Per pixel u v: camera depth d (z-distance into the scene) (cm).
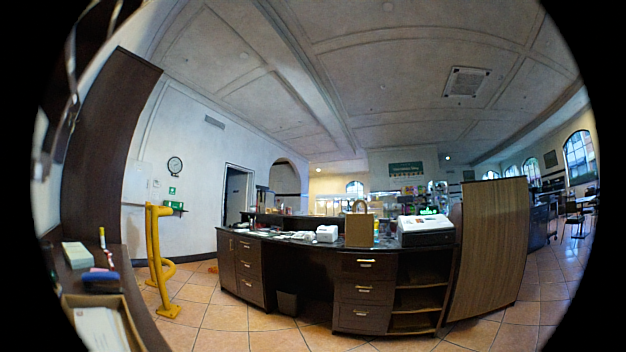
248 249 140.4
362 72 216.2
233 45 154.8
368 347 73.2
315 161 719.1
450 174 701.3
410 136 427.5
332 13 120.5
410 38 135.2
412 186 432.3
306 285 170.8
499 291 51.0
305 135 458.5
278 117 359.0
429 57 156.3
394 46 155.8
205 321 84.7
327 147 550.3
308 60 196.3
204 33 121.2
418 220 104.8
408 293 99.8
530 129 175.2
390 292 86.5
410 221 106.0
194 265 202.2
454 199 375.7
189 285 136.9
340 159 684.0
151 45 93.1
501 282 53.1
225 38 139.9
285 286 148.9
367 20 124.6
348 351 71.9
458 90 199.9
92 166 25.6
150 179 165.8
